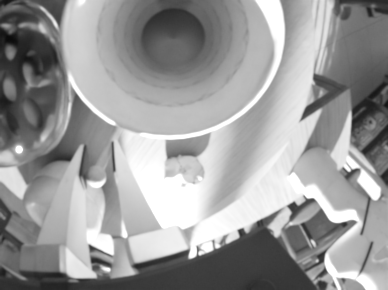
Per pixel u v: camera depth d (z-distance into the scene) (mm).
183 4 107
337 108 392
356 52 1093
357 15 853
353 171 913
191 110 84
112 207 258
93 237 165
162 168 221
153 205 261
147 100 90
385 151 1004
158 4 102
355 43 1038
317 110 390
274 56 58
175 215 282
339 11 855
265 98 183
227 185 253
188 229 617
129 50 109
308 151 459
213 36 119
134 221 53
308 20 132
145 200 63
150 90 101
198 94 97
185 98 97
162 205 263
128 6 78
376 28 881
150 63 142
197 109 84
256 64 69
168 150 207
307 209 1009
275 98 184
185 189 247
